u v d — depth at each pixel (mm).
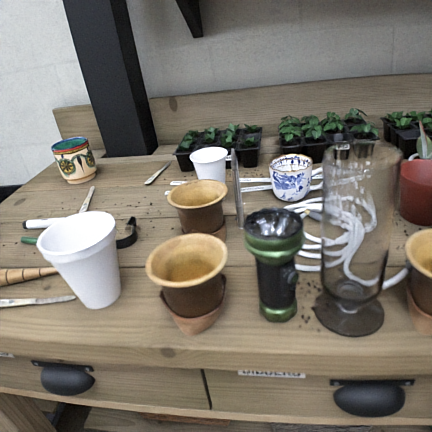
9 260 588
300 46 855
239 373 453
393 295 414
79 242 473
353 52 843
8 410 657
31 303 479
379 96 848
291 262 364
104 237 407
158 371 478
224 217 616
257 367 389
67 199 767
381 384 423
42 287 514
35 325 448
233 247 536
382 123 881
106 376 505
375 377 420
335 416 477
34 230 666
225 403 496
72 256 392
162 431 960
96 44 826
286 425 823
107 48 827
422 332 362
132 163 907
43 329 441
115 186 795
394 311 394
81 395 549
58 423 1220
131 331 420
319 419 486
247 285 461
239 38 865
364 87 843
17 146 1125
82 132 1018
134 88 891
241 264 499
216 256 413
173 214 649
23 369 537
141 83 938
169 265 425
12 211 752
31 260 579
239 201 550
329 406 466
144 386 504
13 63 979
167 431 959
